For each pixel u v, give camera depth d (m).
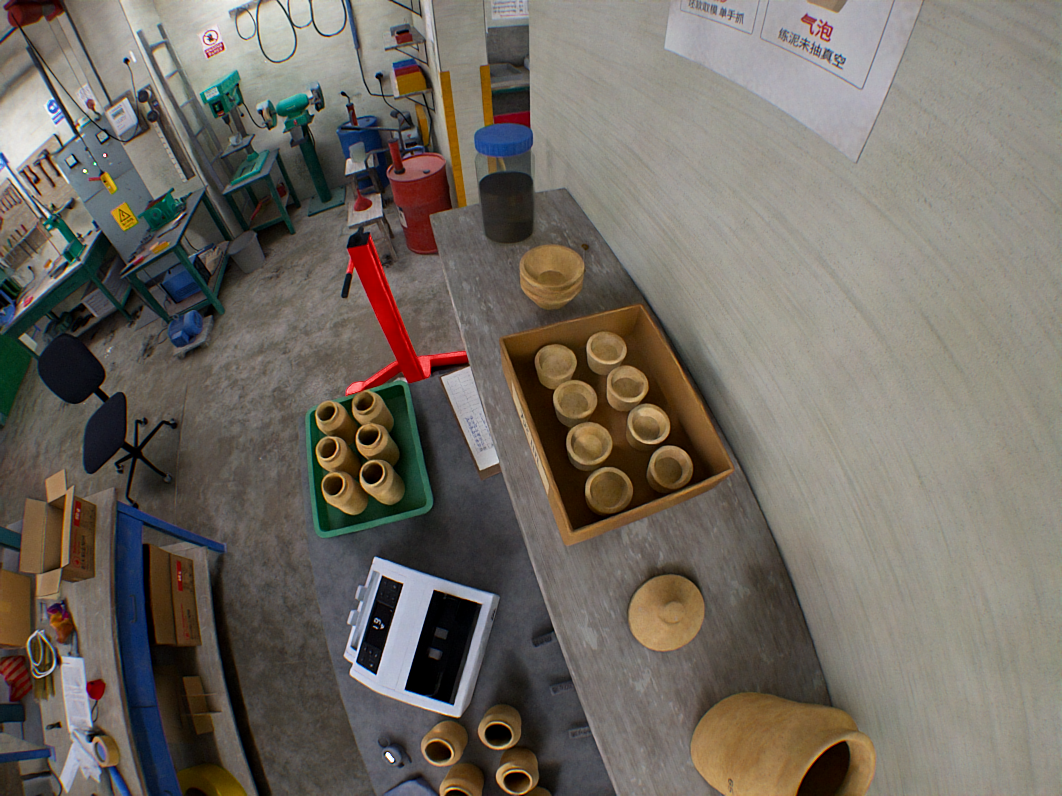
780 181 0.209
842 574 0.232
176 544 1.398
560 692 0.680
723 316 0.329
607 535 0.332
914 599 0.158
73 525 0.718
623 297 0.463
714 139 0.251
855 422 0.208
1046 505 0.072
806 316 0.232
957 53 0.057
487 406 0.395
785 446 0.288
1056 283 0.058
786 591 0.294
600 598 0.305
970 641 0.106
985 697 0.083
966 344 0.115
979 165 0.076
